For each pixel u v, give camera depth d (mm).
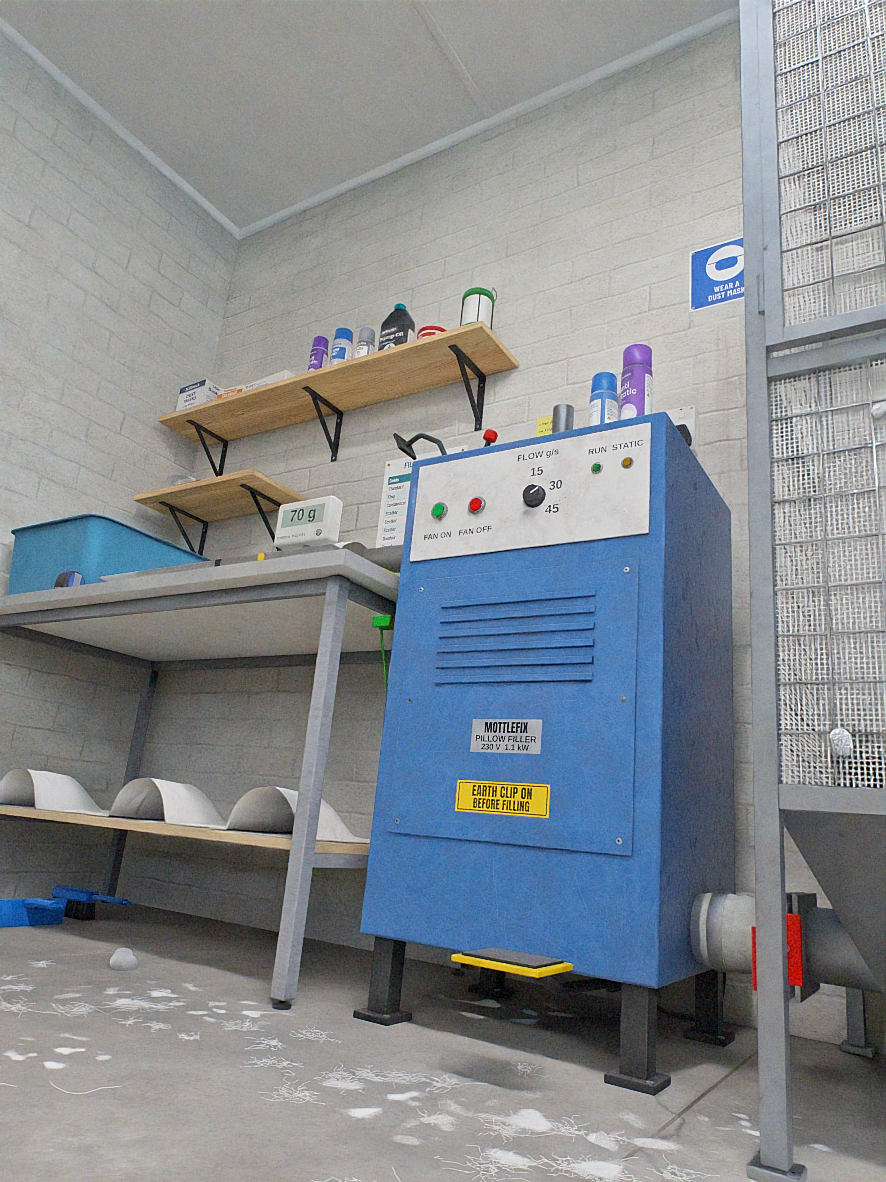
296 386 2537
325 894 2155
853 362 1016
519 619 1365
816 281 1048
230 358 3111
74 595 1925
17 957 1552
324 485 2620
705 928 1212
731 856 1477
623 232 2263
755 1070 1230
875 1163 889
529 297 2381
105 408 2725
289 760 2360
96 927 1995
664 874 1144
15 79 2538
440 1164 779
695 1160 849
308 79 2606
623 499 1324
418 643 1464
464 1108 942
